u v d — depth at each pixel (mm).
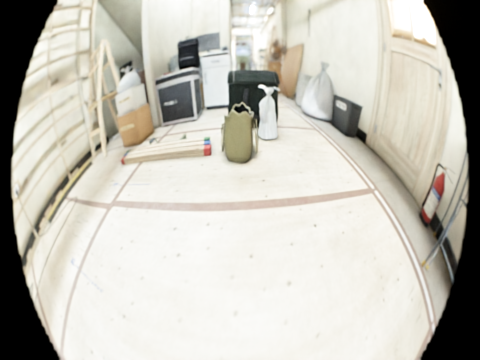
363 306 226
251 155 936
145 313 264
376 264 306
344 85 1412
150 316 263
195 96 1535
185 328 263
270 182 723
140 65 2361
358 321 200
